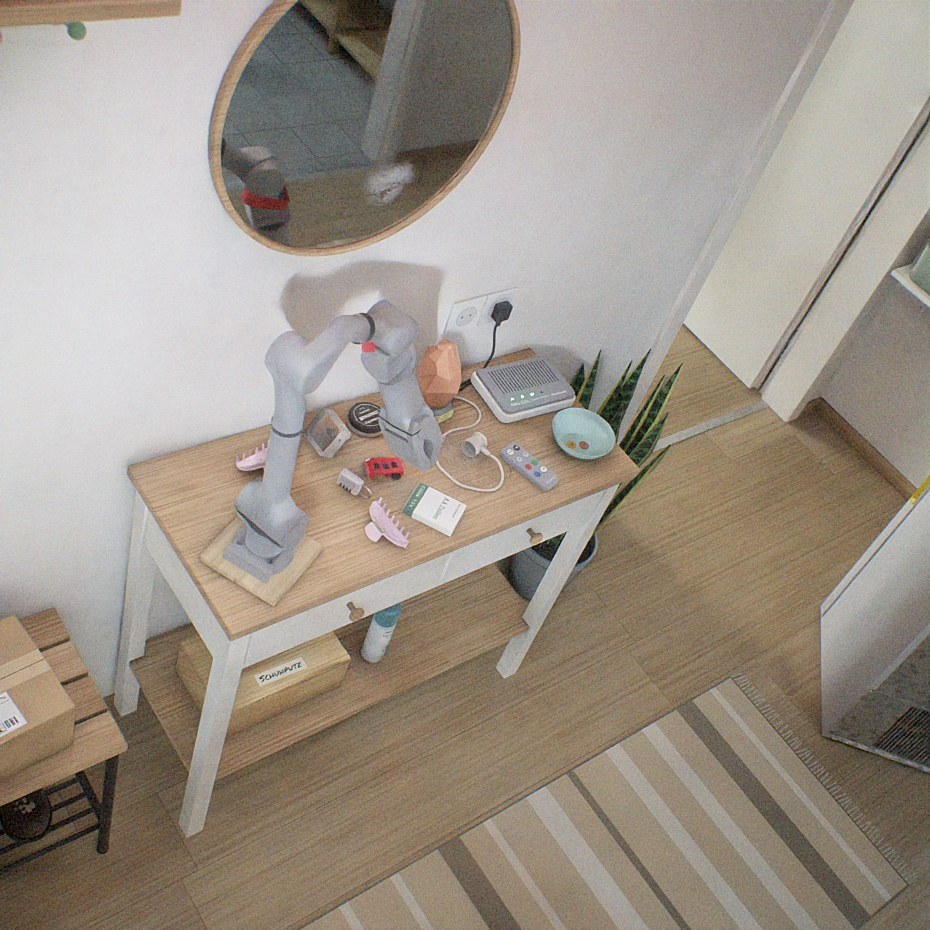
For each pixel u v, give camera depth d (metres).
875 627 2.962
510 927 2.479
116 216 1.629
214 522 1.991
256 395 2.117
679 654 3.125
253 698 2.312
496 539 2.248
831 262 3.636
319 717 2.444
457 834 2.595
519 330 2.500
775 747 2.996
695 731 2.961
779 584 3.410
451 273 2.201
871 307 3.625
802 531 3.595
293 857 2.457
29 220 1.547
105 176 1.568
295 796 2.551
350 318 1.672
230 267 1.837
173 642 2.469
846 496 3.768
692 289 2.808
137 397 1.930
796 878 2.751
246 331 1.972
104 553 2.194
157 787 2.479
